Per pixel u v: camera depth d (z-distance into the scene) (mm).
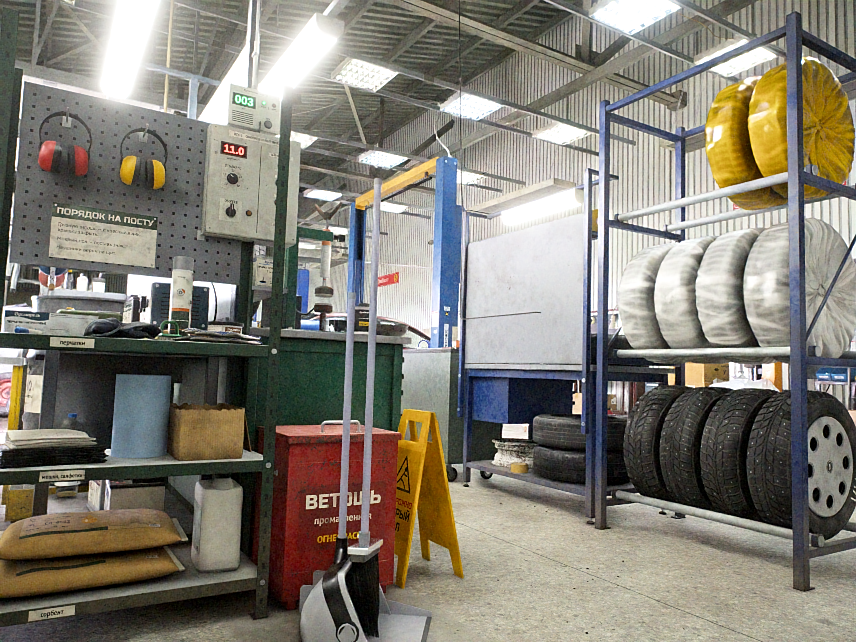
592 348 3368
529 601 2062
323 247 2717
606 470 3103
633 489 3341
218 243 2198
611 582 2281
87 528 1702
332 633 1619
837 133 2695
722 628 1888
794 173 2374
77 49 8284
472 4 10431
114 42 2870
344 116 15200
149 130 2043
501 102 8104
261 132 2312
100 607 1643
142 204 2077
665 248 3076
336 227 15408
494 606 2008
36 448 1644
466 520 3173
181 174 2145
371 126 16321
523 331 3678
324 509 1986
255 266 2376
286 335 2383
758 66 8235
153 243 2087
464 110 8377
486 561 2488
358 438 2049
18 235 1894
